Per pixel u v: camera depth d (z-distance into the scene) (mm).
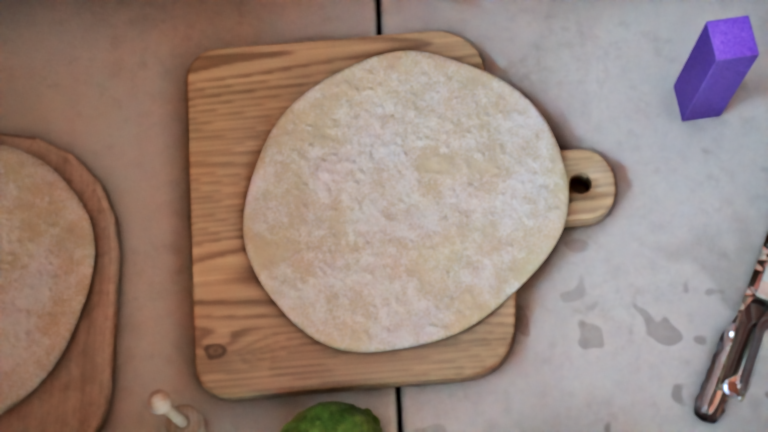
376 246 750
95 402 734
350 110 782
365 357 733
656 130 800
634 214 780
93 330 749
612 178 770
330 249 750
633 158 793
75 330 750
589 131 800
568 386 743
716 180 787
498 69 817
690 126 800
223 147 782
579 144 797
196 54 825
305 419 687
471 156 769
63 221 766
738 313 752
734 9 829
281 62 802
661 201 783
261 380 730
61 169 787
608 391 741
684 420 734
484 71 790
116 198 791
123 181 795
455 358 732
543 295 763
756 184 785
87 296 757
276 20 833
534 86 812
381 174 766
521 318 758
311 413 689
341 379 729
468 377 732
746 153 793
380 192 762
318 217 758
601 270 768
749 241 772
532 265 744
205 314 745
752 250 770
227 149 782
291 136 776
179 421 692
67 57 826
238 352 736
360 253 749
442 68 790
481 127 776
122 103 814
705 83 744
